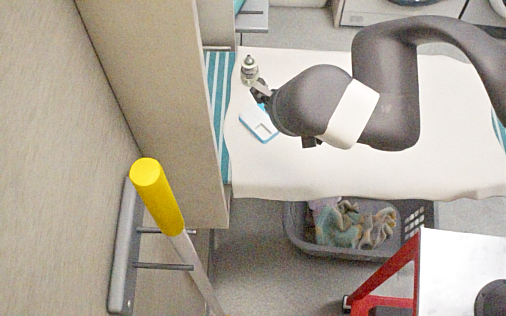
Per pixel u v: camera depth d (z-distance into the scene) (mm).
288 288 1647
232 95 978
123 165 590
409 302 1406
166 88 528
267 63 1020
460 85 1000
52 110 372
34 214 341
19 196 317
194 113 575
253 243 1728
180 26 434
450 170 897
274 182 884
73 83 415
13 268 304
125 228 554
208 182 766
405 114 461
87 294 454
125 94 539
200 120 590
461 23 408
